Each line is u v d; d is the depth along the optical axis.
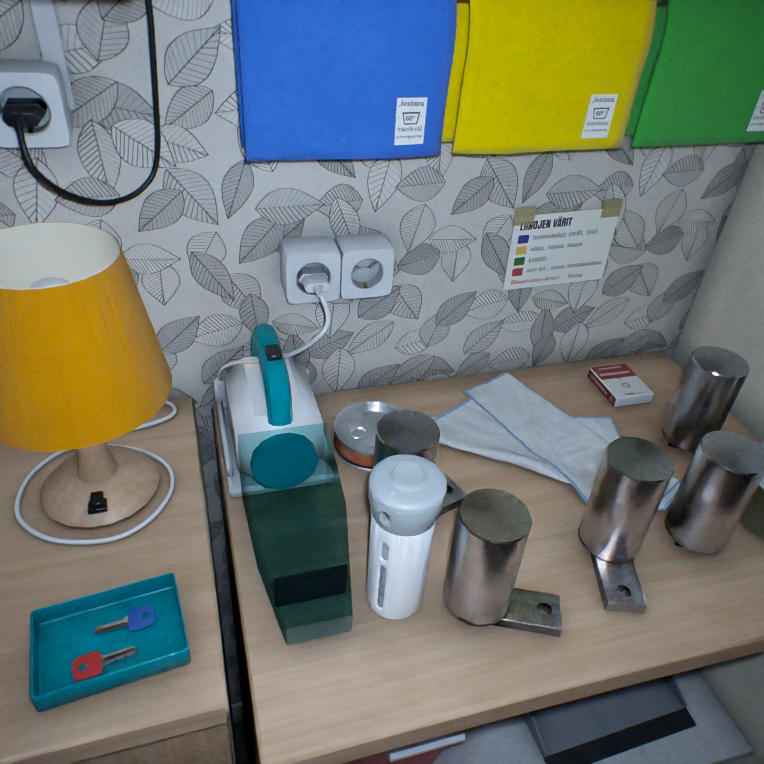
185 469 0.781
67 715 0.556
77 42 0.624
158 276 0.777
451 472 0.835
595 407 0.958
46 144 0.628
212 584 0.662
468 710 0.601
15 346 0.554
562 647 0.656
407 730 0.586
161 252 0.761
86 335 0.568
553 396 0.972
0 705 0.560
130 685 0.578
